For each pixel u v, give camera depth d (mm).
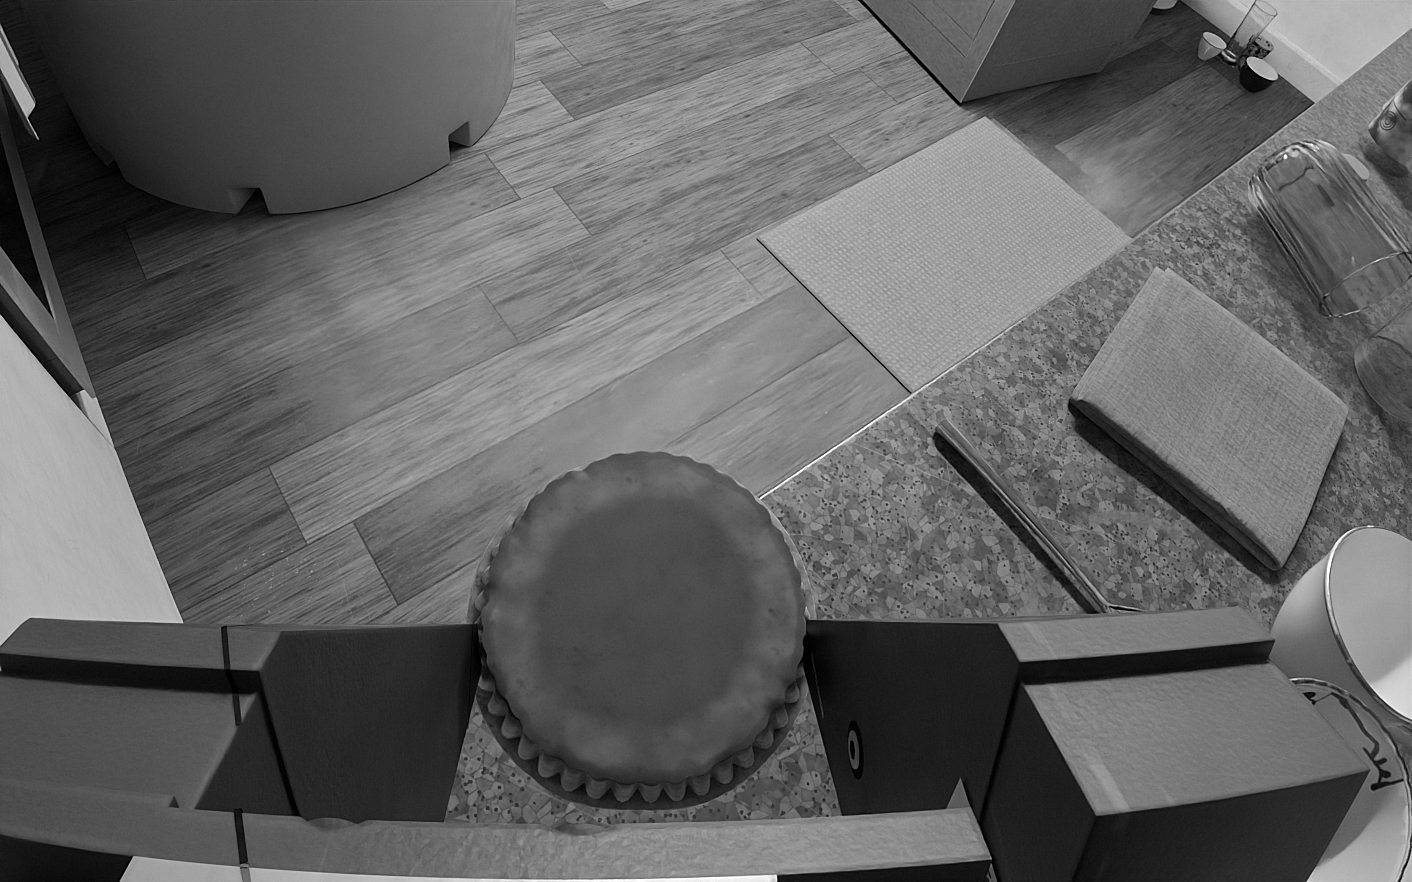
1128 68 2293
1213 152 2125
